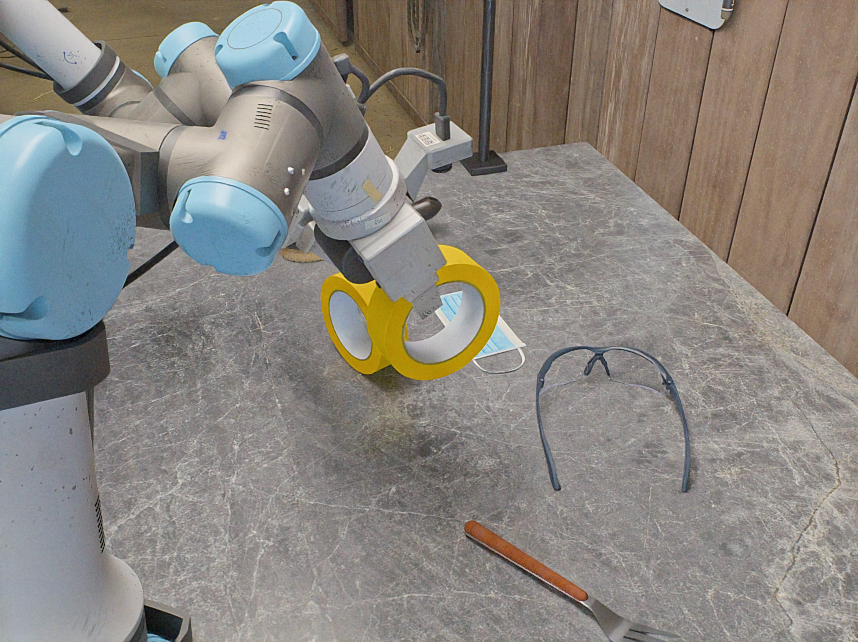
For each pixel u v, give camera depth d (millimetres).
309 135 505
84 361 302
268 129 484
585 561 720
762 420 864
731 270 1099
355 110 557
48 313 276
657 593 693
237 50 503
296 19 502
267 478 798
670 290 1060
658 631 648
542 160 1370
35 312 276
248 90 502
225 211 452
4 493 311
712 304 1035
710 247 1536
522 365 937
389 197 593
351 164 563
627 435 846
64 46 760
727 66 1398
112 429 852
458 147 615
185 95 723
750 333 986
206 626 668
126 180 309
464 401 888
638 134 1700
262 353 954
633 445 835
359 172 570
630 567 715
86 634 349
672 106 1569
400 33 3353
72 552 338
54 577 335
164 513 763
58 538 331
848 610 680
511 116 2452
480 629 666
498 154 1388
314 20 4506
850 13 1135
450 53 2843
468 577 706
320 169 558
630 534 744
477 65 2628
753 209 1403
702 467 810
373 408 879
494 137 2601
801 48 1233
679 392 900
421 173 619
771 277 1391
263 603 685
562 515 761
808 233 1294
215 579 704
